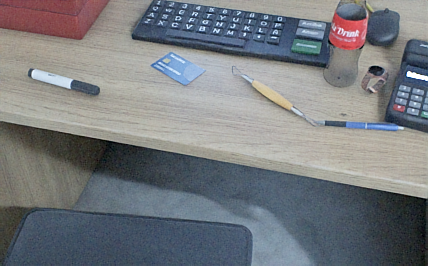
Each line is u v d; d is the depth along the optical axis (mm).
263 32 1137
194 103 1023
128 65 1098
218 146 949
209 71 1084
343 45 982
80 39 1153
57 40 1155
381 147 946
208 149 952
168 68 1088
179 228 1193
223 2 1247
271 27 1157
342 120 990
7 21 1166
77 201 1842
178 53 1123
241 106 1016
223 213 1806
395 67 1089
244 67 1092
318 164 921
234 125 983
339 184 1884
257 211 1811
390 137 961
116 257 1144
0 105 1022
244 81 1064
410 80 1021
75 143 1760
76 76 1077
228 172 1923
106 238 1168
